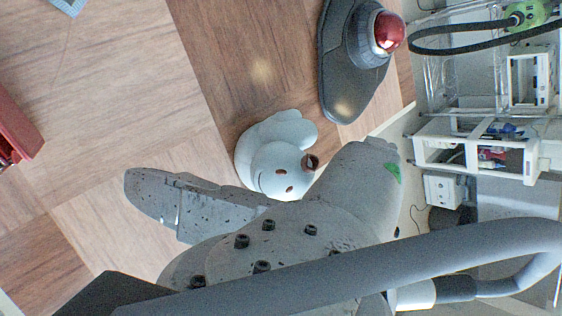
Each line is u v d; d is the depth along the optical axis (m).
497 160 1.625
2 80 0.144
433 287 0.091
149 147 0.196
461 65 1.945
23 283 0.160
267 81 0.245
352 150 0.146
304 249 0.068
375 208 0.112
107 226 0.185
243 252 0.065
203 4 0.205
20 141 0.092
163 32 0.192
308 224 0.077
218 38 0.215
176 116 0.204
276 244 0.067
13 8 0.143
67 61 0.162
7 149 0.105
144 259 0.202
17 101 0.150
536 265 0.072
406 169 1.896
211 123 0.220
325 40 0.262
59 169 0.166
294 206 0.095
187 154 0.212
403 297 0.090
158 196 0.144
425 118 1.968
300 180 0.186
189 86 0.207
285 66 0.254
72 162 0.170
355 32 0.262
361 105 0.299
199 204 0.131
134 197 0.154
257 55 0.236
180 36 0.199
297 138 0.204
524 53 1.378
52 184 0.165
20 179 0.155
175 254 0.215
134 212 0.195
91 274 0.182
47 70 0.156
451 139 1.562
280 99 0.255
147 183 0.147
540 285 1.593
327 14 0.259
